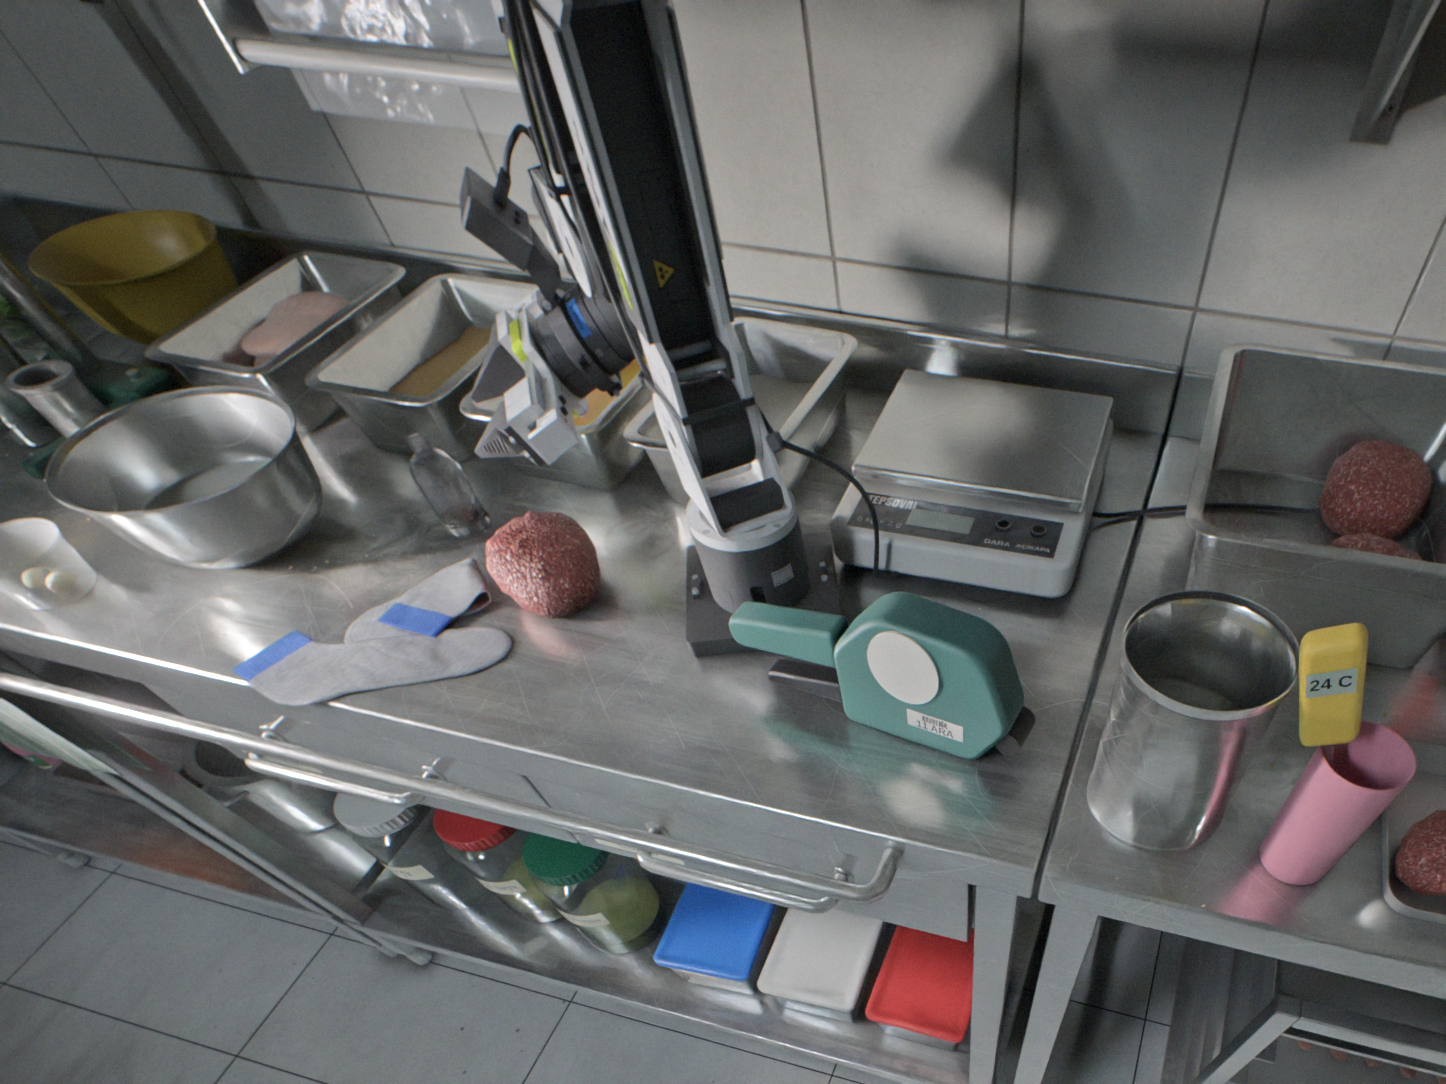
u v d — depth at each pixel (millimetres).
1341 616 596
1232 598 461
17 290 732
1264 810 560
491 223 517
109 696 1596
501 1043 1430
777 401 763
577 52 364
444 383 707
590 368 603
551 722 597
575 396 624
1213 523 719
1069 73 600
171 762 1510
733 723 597
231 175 844
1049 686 618
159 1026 1442
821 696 611
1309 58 560
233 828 1097
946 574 657
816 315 784
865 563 667
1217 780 473
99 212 899
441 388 703
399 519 716
